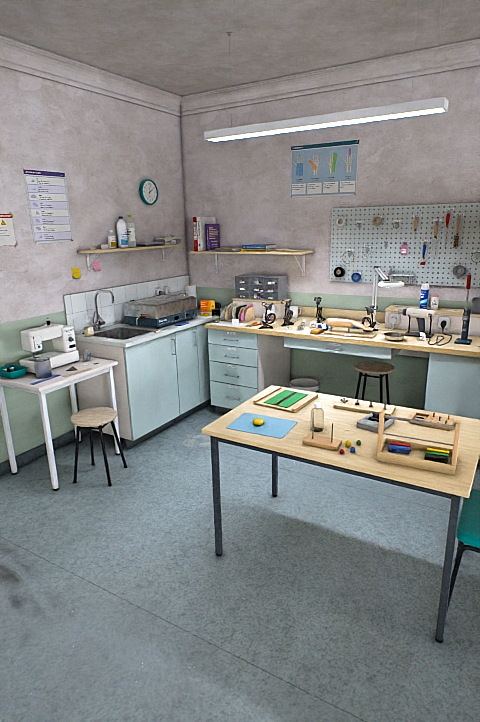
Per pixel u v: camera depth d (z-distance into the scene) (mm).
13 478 3402
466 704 1742
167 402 4045
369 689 1806
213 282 4902
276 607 2203
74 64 3428
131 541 2690
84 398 3919
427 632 2049
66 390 3862
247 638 2042
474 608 2169
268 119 4170
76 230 3747
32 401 3601
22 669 1923
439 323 3641
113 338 3666
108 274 4088
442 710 1722
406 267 3871
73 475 3423
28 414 3586
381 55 3464
